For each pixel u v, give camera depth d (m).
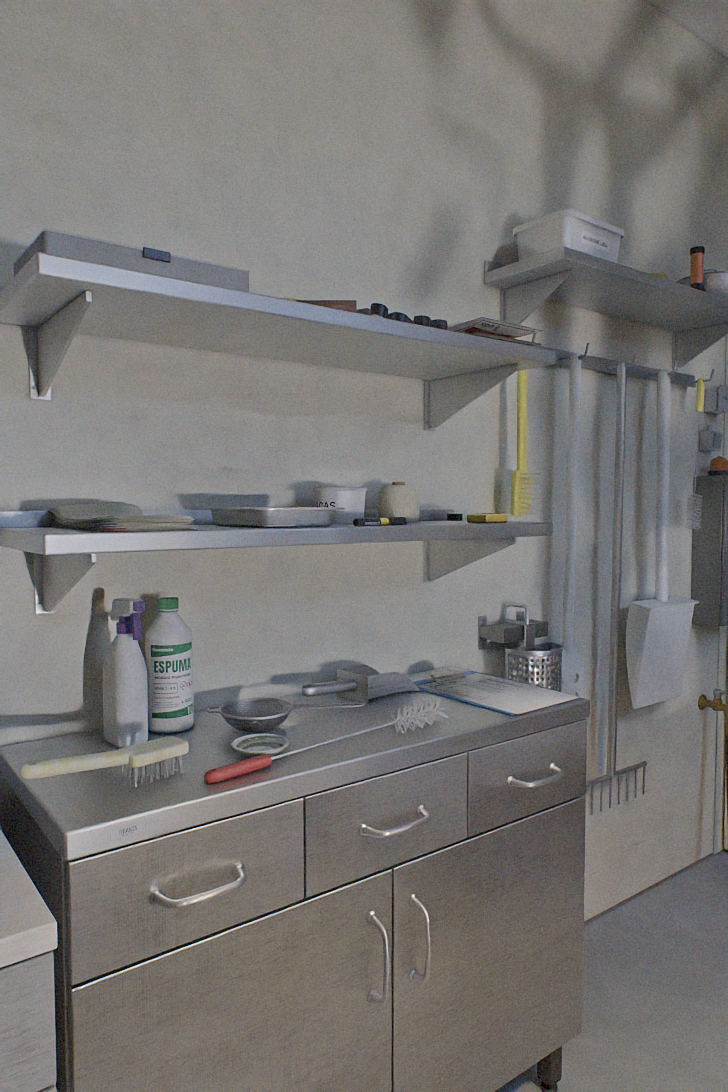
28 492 1.313
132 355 1.413
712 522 2.570
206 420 1.509
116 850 1.000
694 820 2.724
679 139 2.479
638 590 2.448
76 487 1.362
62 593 1.229
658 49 2.387
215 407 1.520
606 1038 1.843
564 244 1.824
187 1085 1.077
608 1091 1.677
